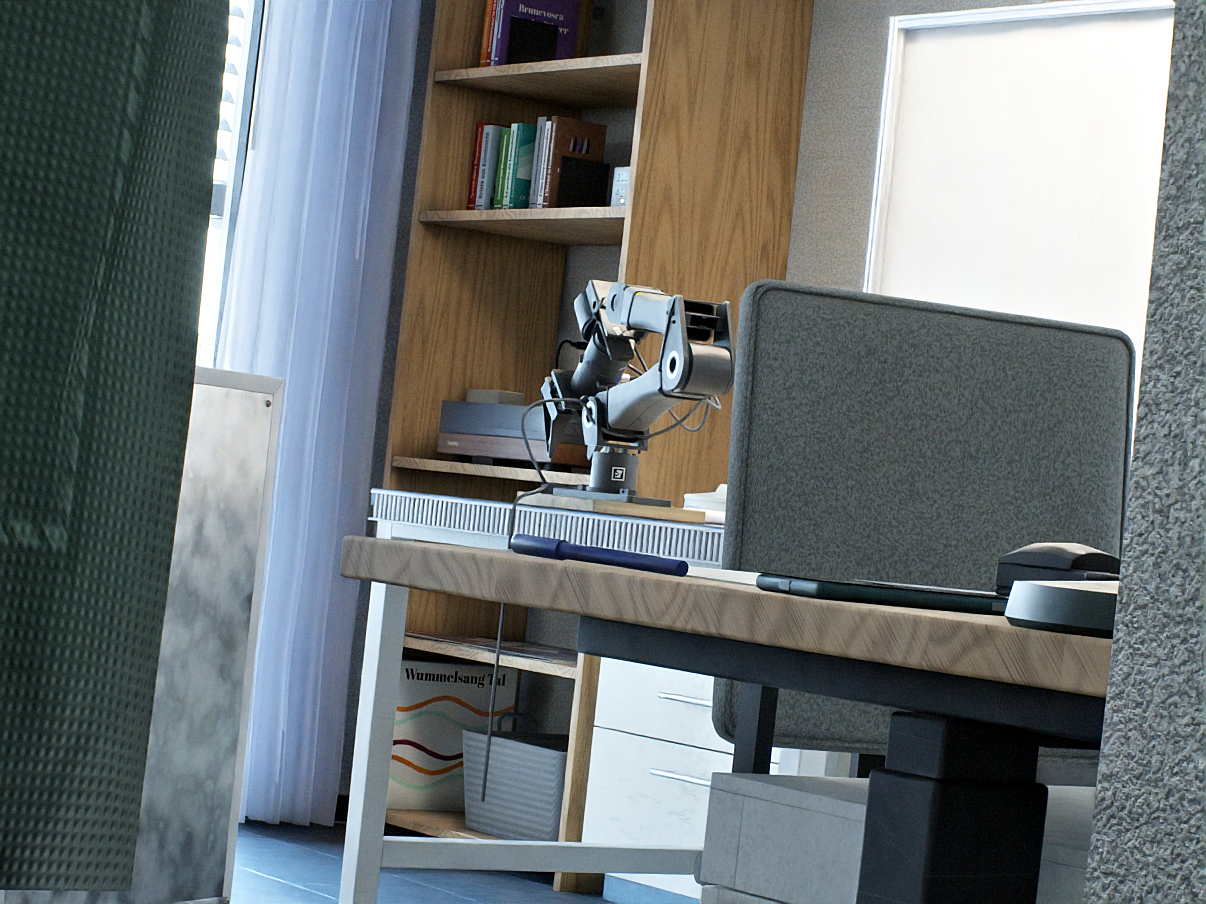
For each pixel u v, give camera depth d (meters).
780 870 1.835
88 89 0.276
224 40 0.292
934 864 1.586
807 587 1.557
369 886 4.674
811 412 2.940
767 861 1.846
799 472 2.928
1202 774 1.181
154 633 0.287
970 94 5.094
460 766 6.767
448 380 6.775
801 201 6.334
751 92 6.229
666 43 6.104
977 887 1.604
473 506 4.418
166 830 3.499
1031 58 4.975
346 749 6.849
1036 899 1.661
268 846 6.267
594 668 6.078
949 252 5.103
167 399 0.286
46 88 0.272
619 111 6.877
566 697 6.828
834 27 6.300
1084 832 1.740
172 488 0.288
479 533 4.398
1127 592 1.223
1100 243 4.813
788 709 2.915
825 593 1.549
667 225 6.127
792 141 6.295
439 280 6.749
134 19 0.281
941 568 2.987
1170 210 1.224
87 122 0.276
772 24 6.252
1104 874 1.218
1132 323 4.734
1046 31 4.955
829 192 6.265
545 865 4.854
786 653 1.723
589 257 6.916
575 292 6.947
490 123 6.766
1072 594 1.386
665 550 4.043
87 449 0.278
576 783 6.067
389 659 4.675
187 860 3.545
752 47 6.225
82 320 0.277
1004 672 1.407
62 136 0.274
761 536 2.911
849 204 6.210
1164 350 1.219
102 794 0.283
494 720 6.812
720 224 6.201
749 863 1.859
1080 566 1.982
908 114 5.213
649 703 5.848
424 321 6.732
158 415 0.285
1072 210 4.865
